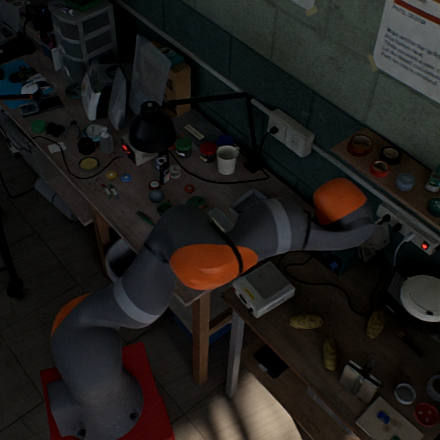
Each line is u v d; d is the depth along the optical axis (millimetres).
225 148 2232
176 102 1831
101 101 2497
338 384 1705
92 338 1450
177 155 2307
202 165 2275
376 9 1534
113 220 2082
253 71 2072
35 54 2716
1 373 2484
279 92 2016
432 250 1758
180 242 1304
